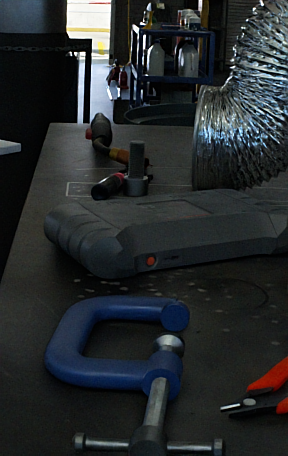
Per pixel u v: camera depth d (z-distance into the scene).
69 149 1.228
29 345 0.543
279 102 0.882
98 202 0.770
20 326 0.573
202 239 0.719
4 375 0.496
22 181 2.551
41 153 1.190
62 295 0.638
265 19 0.877
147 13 7.648
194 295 0.651
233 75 0.921
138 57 5.606
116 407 0.464
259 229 0.751
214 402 0.475
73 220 0.712
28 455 0.406
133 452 0.394
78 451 0.401
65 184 1.005
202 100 0.923
